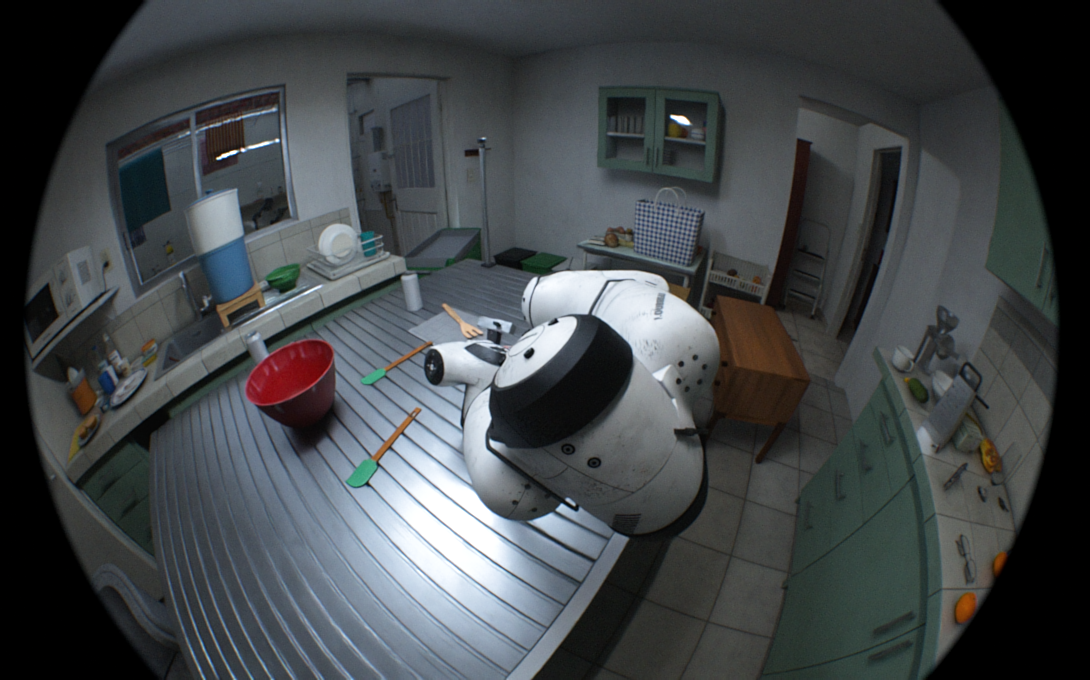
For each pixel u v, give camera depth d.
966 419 0.345
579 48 1.849
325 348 0.768
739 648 0.615
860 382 1.552
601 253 2.069
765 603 0.750
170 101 0.427
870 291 2.242
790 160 1.469
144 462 0.459
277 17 0.577
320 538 0.433
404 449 0.656
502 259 2.778
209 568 0.269
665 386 0.231
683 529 0.211
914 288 0.990
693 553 1.040
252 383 0.613
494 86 2.165
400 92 2.659
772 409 1.210
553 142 2.414
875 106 0.851
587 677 0.637
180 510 0.340
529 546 0.479
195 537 0.310
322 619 0.294
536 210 2.838
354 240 1.366
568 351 0.176
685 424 0.218
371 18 0.980
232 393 0.743
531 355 0.185
